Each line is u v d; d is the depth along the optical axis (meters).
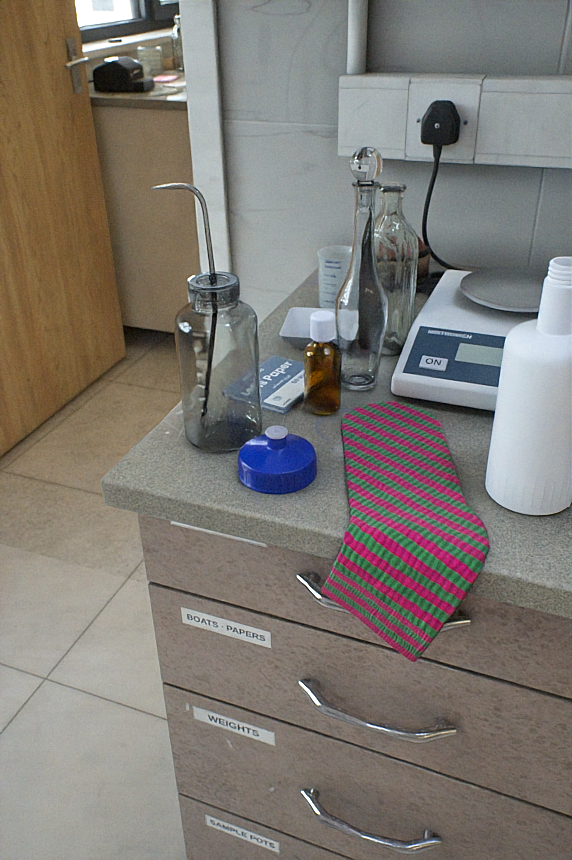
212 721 0.888
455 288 0.908
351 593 0.639
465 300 0.876
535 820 0.763
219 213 1.234
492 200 1.080
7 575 1.934
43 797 1.424
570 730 0.690
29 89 2.234
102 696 1.610
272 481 0.661
